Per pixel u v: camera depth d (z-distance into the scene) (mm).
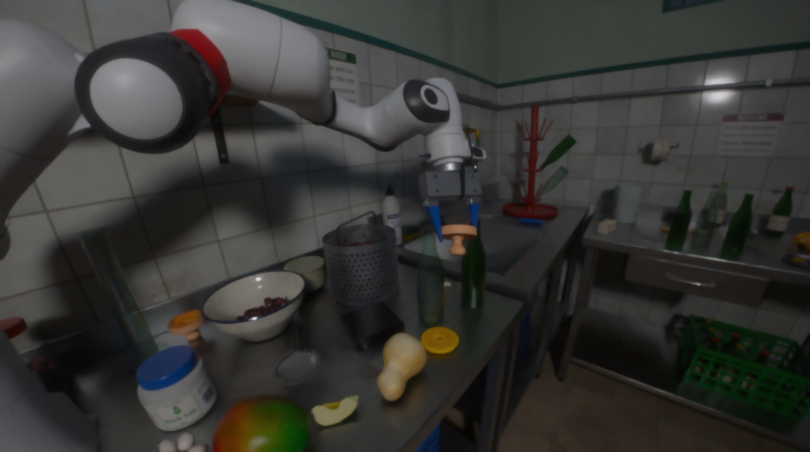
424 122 453
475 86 1451
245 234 702
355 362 478
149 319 542
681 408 1047
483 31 1435
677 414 1025
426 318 601
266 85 294
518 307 613
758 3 797
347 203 946
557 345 1573
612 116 1284
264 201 726
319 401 396
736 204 1020
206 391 369
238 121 634
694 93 1024
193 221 600
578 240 1535
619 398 1157
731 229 940
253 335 501
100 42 410
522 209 1466
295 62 291
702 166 1076
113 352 496
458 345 507
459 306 639
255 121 666
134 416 354
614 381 1256
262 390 416
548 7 1326
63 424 270
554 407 1168
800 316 929
